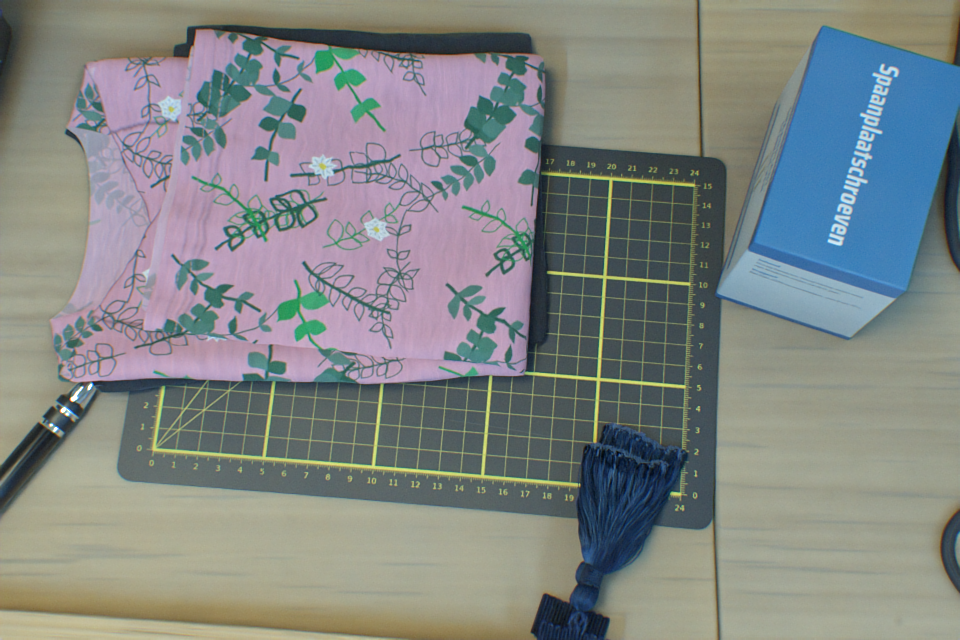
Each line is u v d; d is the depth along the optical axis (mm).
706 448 677
